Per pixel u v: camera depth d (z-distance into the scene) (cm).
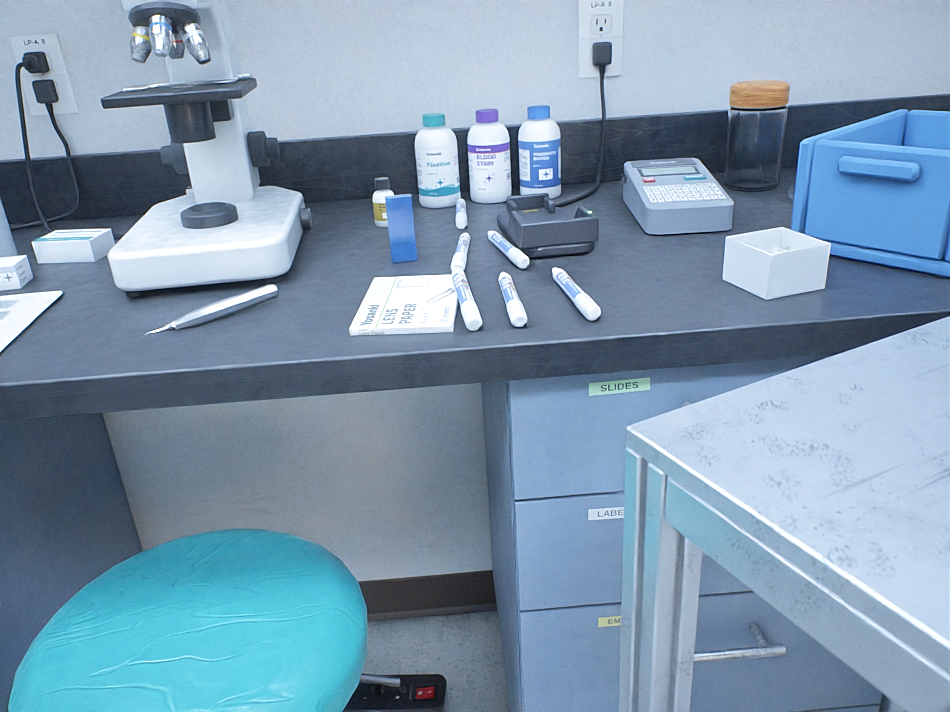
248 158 105.8
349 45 120.2
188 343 75.5
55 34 116.6
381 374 71.2
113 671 73.8
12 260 95.2
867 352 59.7
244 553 88.9
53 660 75.7
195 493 152.2
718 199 98.6
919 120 98.1
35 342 78.1
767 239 82.6
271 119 124.0
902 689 36.5
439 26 119.8
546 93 124.8
